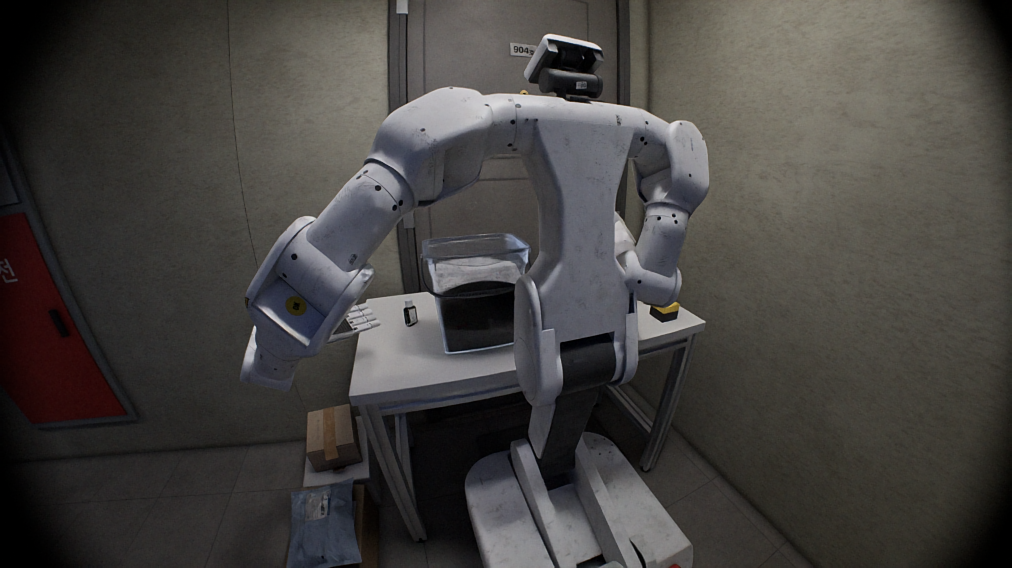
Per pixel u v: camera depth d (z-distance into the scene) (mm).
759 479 971
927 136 433
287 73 860
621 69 1245
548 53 476
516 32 1074
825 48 595
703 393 1280
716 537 898
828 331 745
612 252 570
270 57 816
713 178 1115
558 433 723
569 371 585
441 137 381
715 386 1212
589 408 701
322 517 767
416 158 378
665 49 1171
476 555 924
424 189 428
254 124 879
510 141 485
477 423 1571
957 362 419
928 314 479
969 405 391
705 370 1266
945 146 404
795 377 857
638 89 1316
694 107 1119
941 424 441
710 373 1239
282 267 343
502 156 1242
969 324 398
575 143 501
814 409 783
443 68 1047
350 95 970
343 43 891
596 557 746
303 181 1015
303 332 370
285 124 922
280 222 1030
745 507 987
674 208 562
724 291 1144
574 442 782
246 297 335
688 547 620
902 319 538
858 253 641
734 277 1091
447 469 1293
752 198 965
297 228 344
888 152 522
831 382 732
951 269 428
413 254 1243
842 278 694
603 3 1122
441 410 1566
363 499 918
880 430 579
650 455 1191
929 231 464
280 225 1034
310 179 1022
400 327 957
